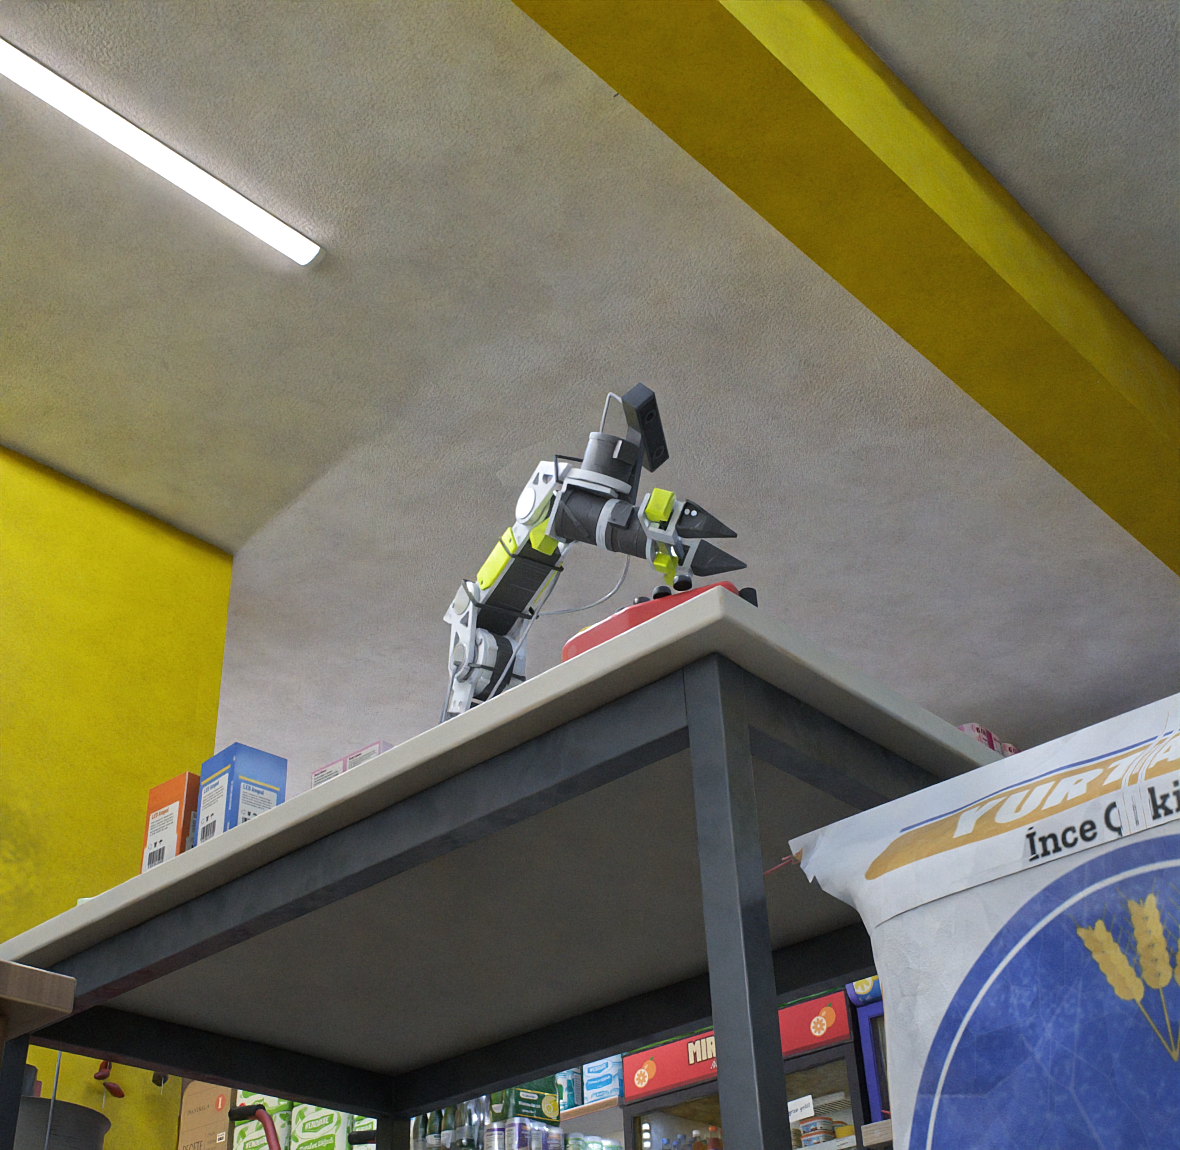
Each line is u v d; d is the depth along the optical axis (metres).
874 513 4.996
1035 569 5.306
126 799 4.363
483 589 1.863
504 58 3.485
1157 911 0.857
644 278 4.076
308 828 1.408
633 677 1.206
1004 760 1.085
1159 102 3.663
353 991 1.772
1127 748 0.994
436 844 1.327
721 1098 1.018
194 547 4.924
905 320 3.656
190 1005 1.789
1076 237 4.016
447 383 4.389
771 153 3.221
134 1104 4.014
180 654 4.711
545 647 5.600
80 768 4.292
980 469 4.824
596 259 4.012
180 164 3.671
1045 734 6.324
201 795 1.584
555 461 1.783
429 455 4.655
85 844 4.209
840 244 3.444
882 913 0.980
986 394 3.893
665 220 3.910
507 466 4.713
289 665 5.632
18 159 3.666
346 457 4.647
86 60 3.444
